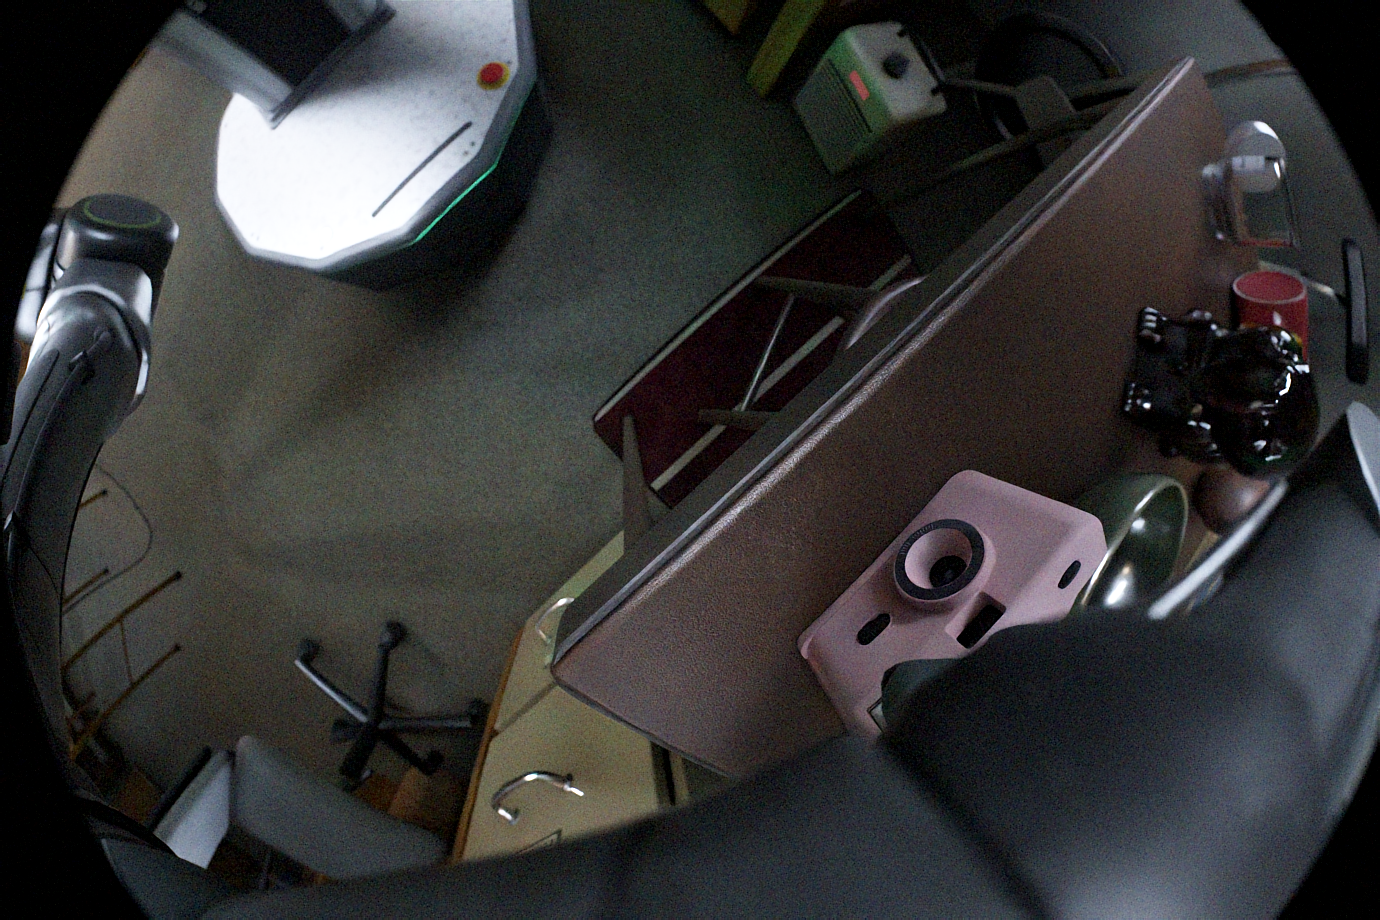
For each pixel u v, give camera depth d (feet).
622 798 0.961
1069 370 0.510
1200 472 0.770
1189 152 0.453
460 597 2.750
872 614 0.461
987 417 0.494
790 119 2.252
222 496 2.036
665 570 0.458
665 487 2.834
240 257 1.632
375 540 2.473
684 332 2.544
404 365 2.210
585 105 1.973
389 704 2.874
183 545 1.988
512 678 2.126
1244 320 0.589
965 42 2.206
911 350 0.441
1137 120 0.408
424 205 1.342
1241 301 0.574
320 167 1.132
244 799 1.228
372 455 2.312
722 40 1.975
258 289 1.755
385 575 2.562
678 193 2.282
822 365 2.818
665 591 0.460
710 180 2.295
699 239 2.402
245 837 2.966
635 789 0.961
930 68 2.262
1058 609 0.360
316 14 0.627
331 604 2.509
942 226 2.711
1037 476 0.555
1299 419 0.252
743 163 2.298
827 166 2.322
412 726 2.619
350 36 0.882
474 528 2.629
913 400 0.459
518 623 2.920
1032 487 0.559
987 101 2.084
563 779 1.132
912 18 2.080
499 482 2.580
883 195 2.547
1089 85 1.318
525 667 2.113
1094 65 1.239
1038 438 0.531
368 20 0.876
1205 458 0.539
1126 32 1.183
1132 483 0.416
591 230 2.243
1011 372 0.483
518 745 1.526
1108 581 0.589
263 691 2.526
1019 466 0.537
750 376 2.725
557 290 2.310
